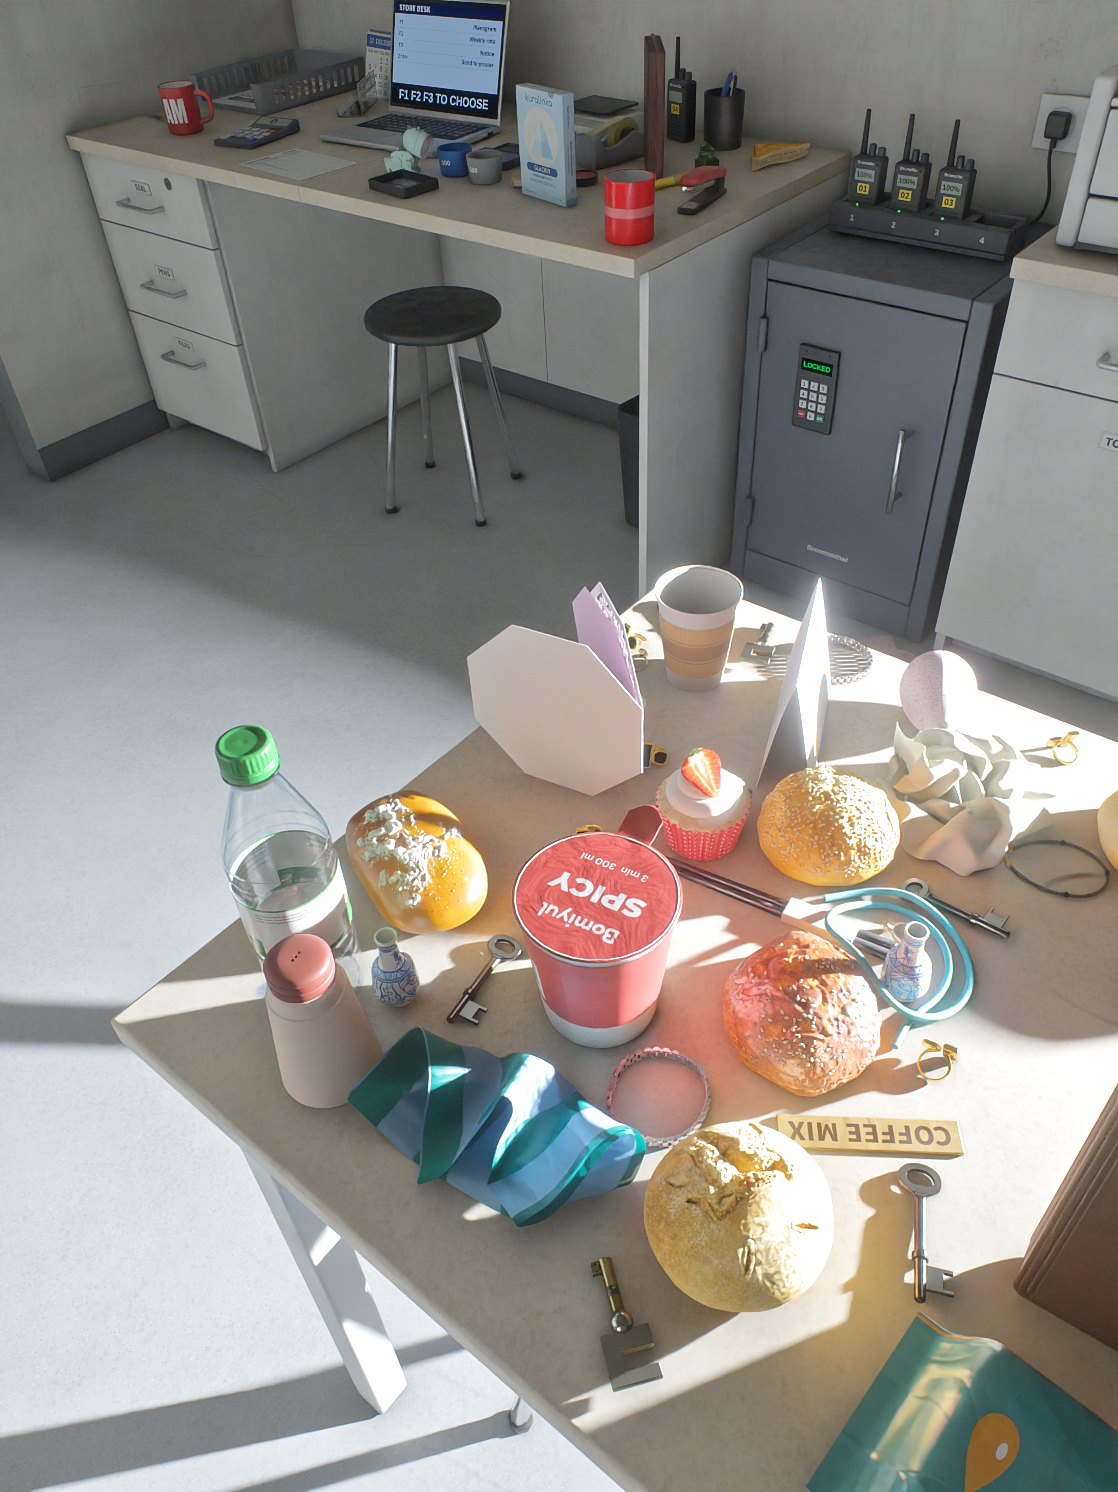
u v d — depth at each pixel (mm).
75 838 1855
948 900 762
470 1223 608
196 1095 675
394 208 1988
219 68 2681
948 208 1871
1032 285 1634
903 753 814
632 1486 515
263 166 2225
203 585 2420
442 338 2277
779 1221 549
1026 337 1680
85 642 2278
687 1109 653
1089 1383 536
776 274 1915
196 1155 1419
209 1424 1187
